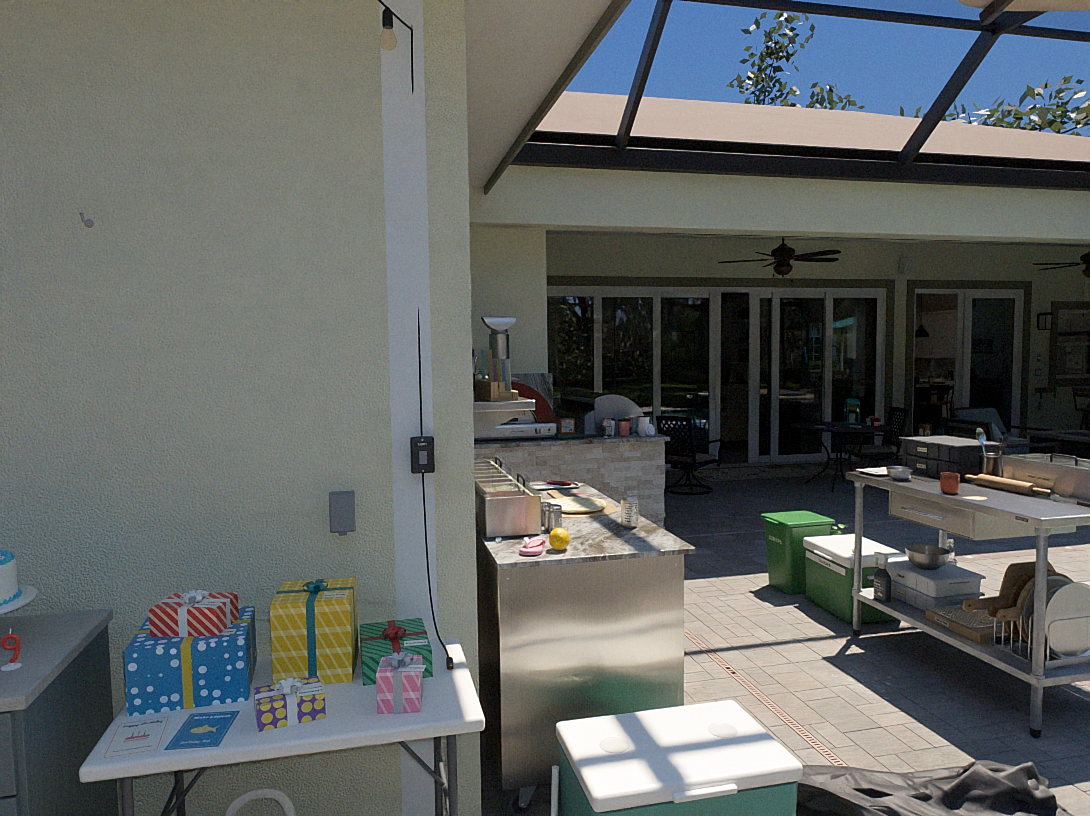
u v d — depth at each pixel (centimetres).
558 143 571.2
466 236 223.0
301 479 216.8
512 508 269.1
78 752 179.3
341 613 190.5
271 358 212.6
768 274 1004.2
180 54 202.0
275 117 208.5
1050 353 1118.0
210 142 205.2
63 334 200.1
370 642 199.3
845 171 618.3
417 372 222.4
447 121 219.5
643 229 603.3
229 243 208.0
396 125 216.2
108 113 198.9
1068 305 1119.6
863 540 455.4
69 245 198.9
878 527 654.1
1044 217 679.2
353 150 213.9
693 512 726.3
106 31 197.5
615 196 584.5
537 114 384.7
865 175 622.8
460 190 221.7
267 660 206.7
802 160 608.6
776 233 633.3
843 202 631.0
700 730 219.4
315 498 218.1
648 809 191.1
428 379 223.3
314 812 224.3
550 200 572.8
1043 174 663.8
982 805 249.4
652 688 253.9
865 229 637.6
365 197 215.6
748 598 470.9
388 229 217.7
